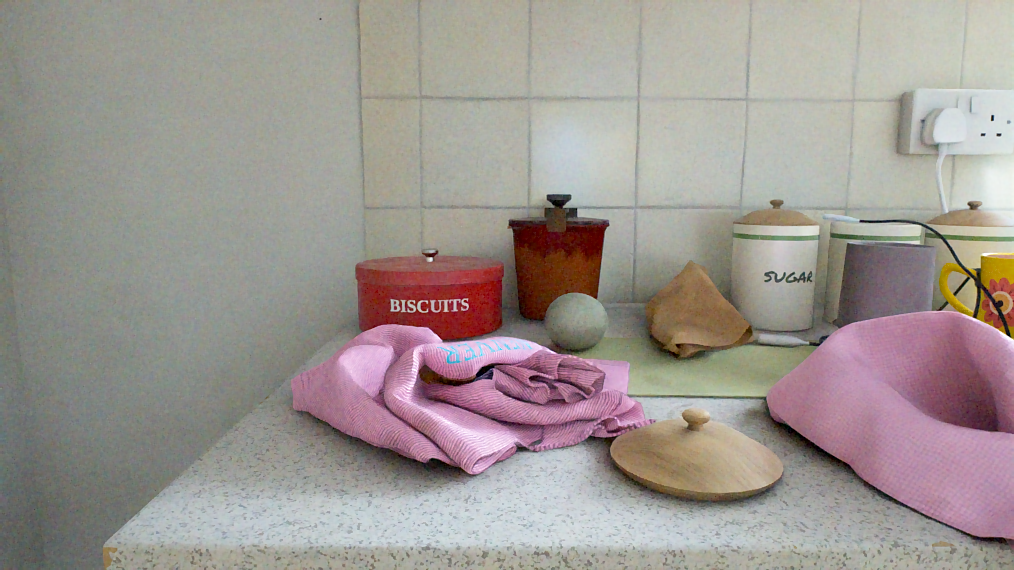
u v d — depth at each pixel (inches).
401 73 34.61
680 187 35.49
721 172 35.38
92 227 36.06
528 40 34.37
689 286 26.54
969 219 30.02
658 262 36.08
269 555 11.81
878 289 24.62
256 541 11.99
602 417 16.92
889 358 16.79
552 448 16.38
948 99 33.60
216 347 37.06
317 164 35.59
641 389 21.04
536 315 32.23
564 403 17.48
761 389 21.02
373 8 34.13
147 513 12.99
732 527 12.52
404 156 35.23
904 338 16.52
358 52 34.75
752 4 34.12
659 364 24.07
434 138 35.10
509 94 34.77
